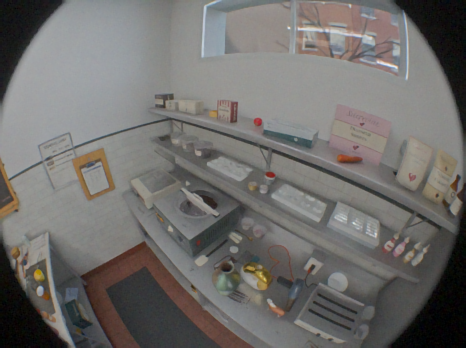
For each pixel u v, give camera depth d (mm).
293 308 720
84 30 659
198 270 950
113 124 1244
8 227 512
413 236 504
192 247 972
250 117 1044
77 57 744
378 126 510
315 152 622
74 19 529
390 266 440
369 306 596
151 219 1295
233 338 1101
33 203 776
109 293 1297
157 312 1260
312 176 896
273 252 1086
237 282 743
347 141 634
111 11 725
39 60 482
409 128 443
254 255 1067
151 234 1162
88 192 1225
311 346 488
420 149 343
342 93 627
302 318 583
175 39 1220
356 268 802
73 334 398
